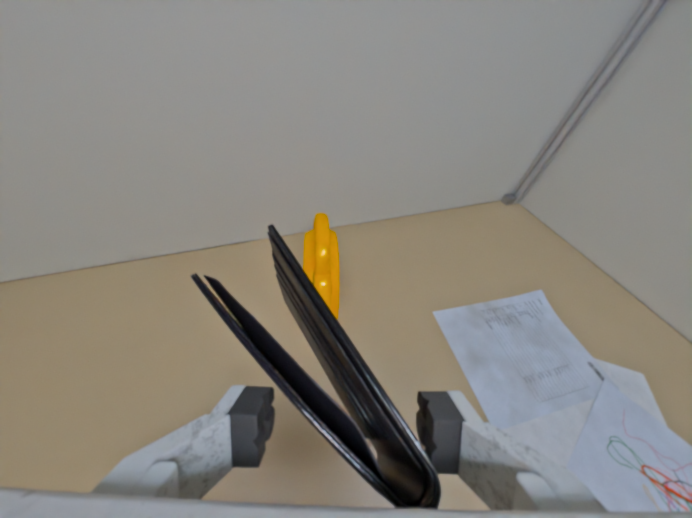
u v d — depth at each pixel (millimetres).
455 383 426
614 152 581
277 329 462
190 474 64
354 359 82
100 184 407
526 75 514
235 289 511
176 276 519
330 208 611
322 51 374
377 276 566
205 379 396
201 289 92
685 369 479
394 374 427
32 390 363
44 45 281
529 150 690
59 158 364
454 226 712
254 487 318
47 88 308
